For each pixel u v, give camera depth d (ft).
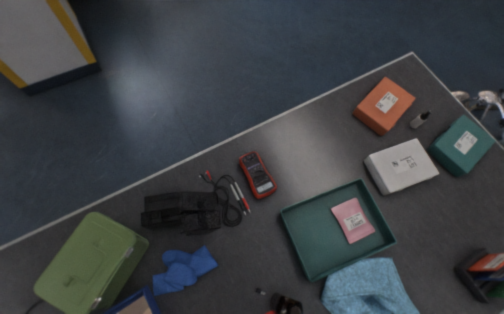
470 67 7.690
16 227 5.303
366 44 7.750
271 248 2.811
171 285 2.603
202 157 3.137
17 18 4.965
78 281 2.111
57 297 2.065
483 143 3.275
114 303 2.531
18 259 2.614
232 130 6.424
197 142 6.246
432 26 8.211
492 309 2.734
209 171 3.079
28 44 5.428
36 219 5.383
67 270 2.134
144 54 7.085
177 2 7.866
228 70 7.075
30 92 6.308
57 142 6.016
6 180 5.629
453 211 3.097
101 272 2.148
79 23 6.976
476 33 8.227
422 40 7.961
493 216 3.108
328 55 7.499
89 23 7.350
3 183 5.602
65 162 5.858
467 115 3.618
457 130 3.321
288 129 3.353
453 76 7.521
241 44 7.436
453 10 8.547
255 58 7.285
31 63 5.772
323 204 3.011
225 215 2.881
